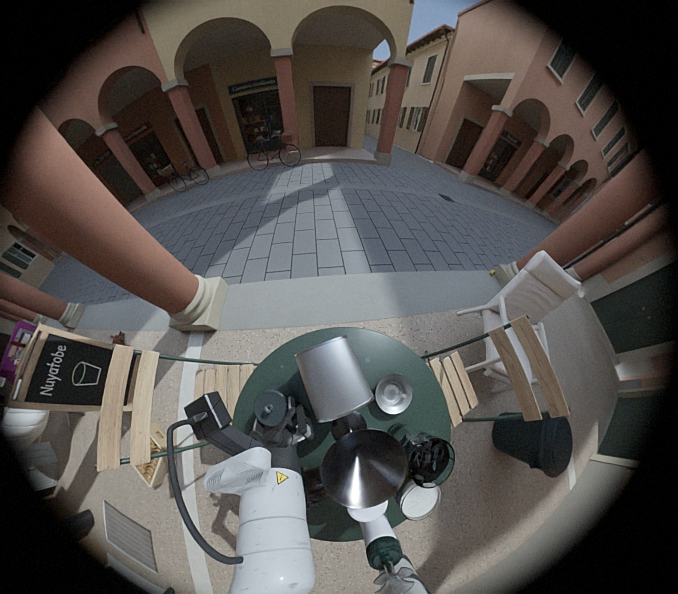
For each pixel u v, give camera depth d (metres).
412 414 0.288
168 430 0.064
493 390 0.792
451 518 0.360
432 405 0.294
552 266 0.428
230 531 0.337
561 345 0.902
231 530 0.343
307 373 0.216
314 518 0.163
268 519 0.056
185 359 0.470
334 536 0.136
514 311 0.699
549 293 0.499
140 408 0.247
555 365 0.800
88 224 0.222
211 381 0.534
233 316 1.172
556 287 0.451
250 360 1.000
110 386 0.194
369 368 0.350
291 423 0.196
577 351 0.806
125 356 0.265
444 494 0.478
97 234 0.269
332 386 0.201
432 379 0.327
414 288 1.328
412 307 1.228
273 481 0.093
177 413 0.735
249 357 1.011
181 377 0.881
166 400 0.768
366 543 0.079
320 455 0.247
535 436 0.341
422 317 1.180
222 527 0.343
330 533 0.141
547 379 0.219
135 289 0.533
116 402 0.192
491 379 0.867
